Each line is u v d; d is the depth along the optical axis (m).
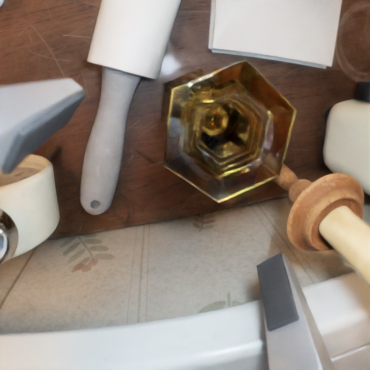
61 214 0.234
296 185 0.120
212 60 0.194
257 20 0.173
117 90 0.162
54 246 0.259
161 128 0.213
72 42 0.175
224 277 0.189
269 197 0.254
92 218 0.240
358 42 0.197
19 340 0.111
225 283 0.183
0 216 0.110
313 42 0.183
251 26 0.174
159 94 0.201
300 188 0.117
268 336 0.084
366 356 0.121
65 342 0.110
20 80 0.181
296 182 0.121
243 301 0.165
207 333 0.109
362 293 0.110
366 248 0.072
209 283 0.186
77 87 0.068
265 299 0.094
